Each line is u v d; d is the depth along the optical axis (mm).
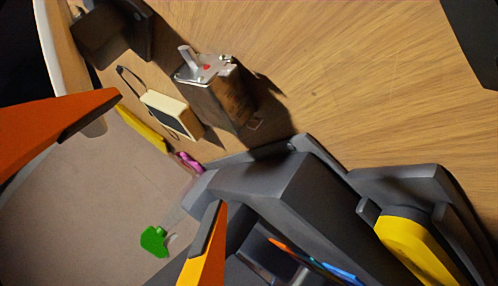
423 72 91
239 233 252
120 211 713
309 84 137
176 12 157
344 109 136
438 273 140
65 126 73
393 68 98
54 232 633
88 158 696
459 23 50
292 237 255
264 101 180
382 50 95
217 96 157
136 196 736
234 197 275
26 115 63
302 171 177
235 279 201
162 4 158
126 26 181
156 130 541
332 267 252
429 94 96
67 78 143
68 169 671
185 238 776
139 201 738
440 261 135
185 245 773
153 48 220
